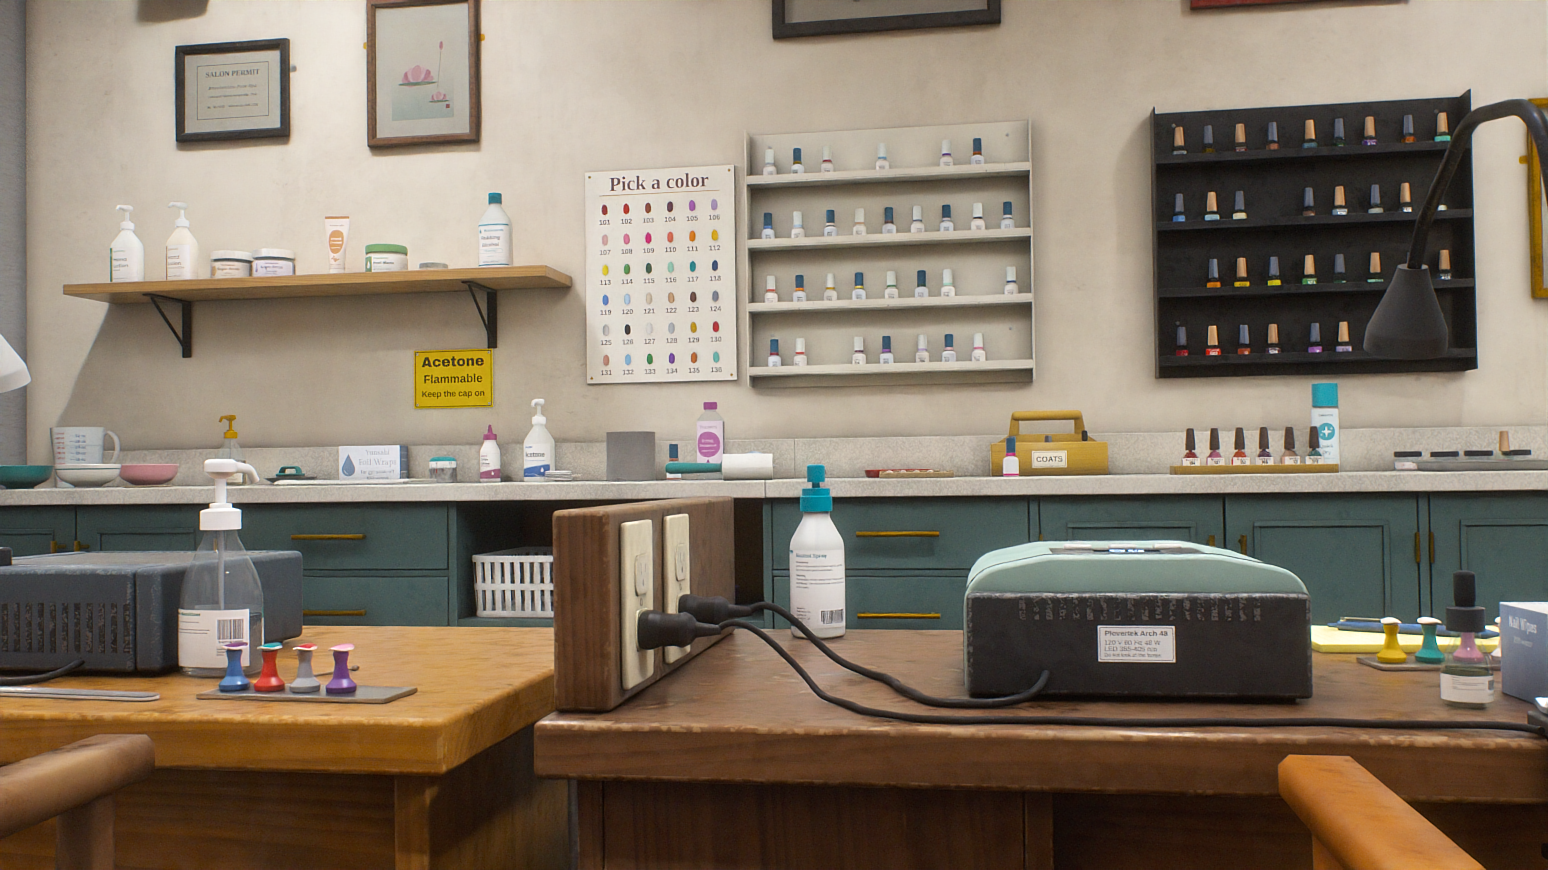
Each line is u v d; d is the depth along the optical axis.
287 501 2.750
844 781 0.813
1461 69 2.794
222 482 1.068
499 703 0.954
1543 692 0.844
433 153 3.174
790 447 2.987
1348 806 0.625
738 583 3.007
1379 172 2.812
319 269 3.217
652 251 3.071
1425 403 2.793
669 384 3.066
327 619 2.752
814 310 2.976
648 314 3.069
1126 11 2.911
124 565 1.093
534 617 2.729
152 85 3.301
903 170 2.922
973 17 2.947
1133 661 0.882
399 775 0.893
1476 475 2.370
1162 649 0.879
